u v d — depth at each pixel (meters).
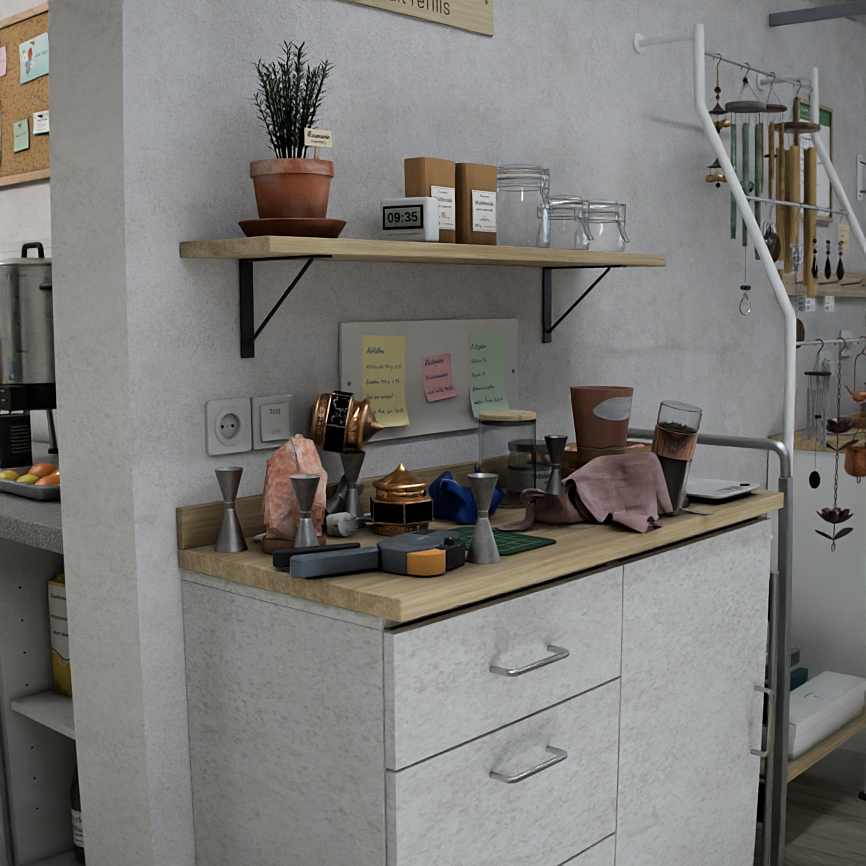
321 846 1.575
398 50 1.984
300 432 1.886
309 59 1.703
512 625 1.620
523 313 2.285
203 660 1.715
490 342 2.202
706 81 2.743
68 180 1.708
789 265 2.851
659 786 1.958
